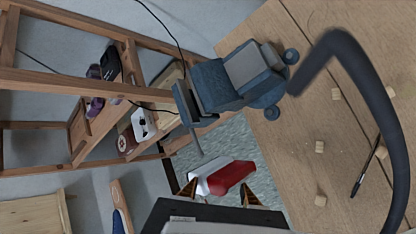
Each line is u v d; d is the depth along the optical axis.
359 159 0.324
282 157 0.412
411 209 0.267
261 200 1.334
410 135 0.277
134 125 1.294
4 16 0.454
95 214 1.220
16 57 0.697
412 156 0.274
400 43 0.289
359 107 0.329
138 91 0.711
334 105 0.355
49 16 0.586
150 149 1.815
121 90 0.658
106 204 1.306
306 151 0.383
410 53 0.279
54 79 0.500
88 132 0.954
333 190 0.347
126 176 1.522
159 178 1.731
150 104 1.293
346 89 0.343
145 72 1.152
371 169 0.311
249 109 0.464
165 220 0.167
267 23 0.443
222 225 0.074
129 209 1.406
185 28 0.961
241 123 1.459
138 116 1.331
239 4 0.939
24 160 1.059
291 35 0.409
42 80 0.473
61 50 0.776
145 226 0.156
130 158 1.423
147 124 1.197
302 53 0.395
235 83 0.379
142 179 1.609
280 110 0.420
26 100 0.932
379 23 0.308
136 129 1.289
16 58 0.701
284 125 0.413
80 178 1.265
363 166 0.319
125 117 1.447
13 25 0.474
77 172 1.269
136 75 0.755
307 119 0.385
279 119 0.420
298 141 0.394
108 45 0.867
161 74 1.165
